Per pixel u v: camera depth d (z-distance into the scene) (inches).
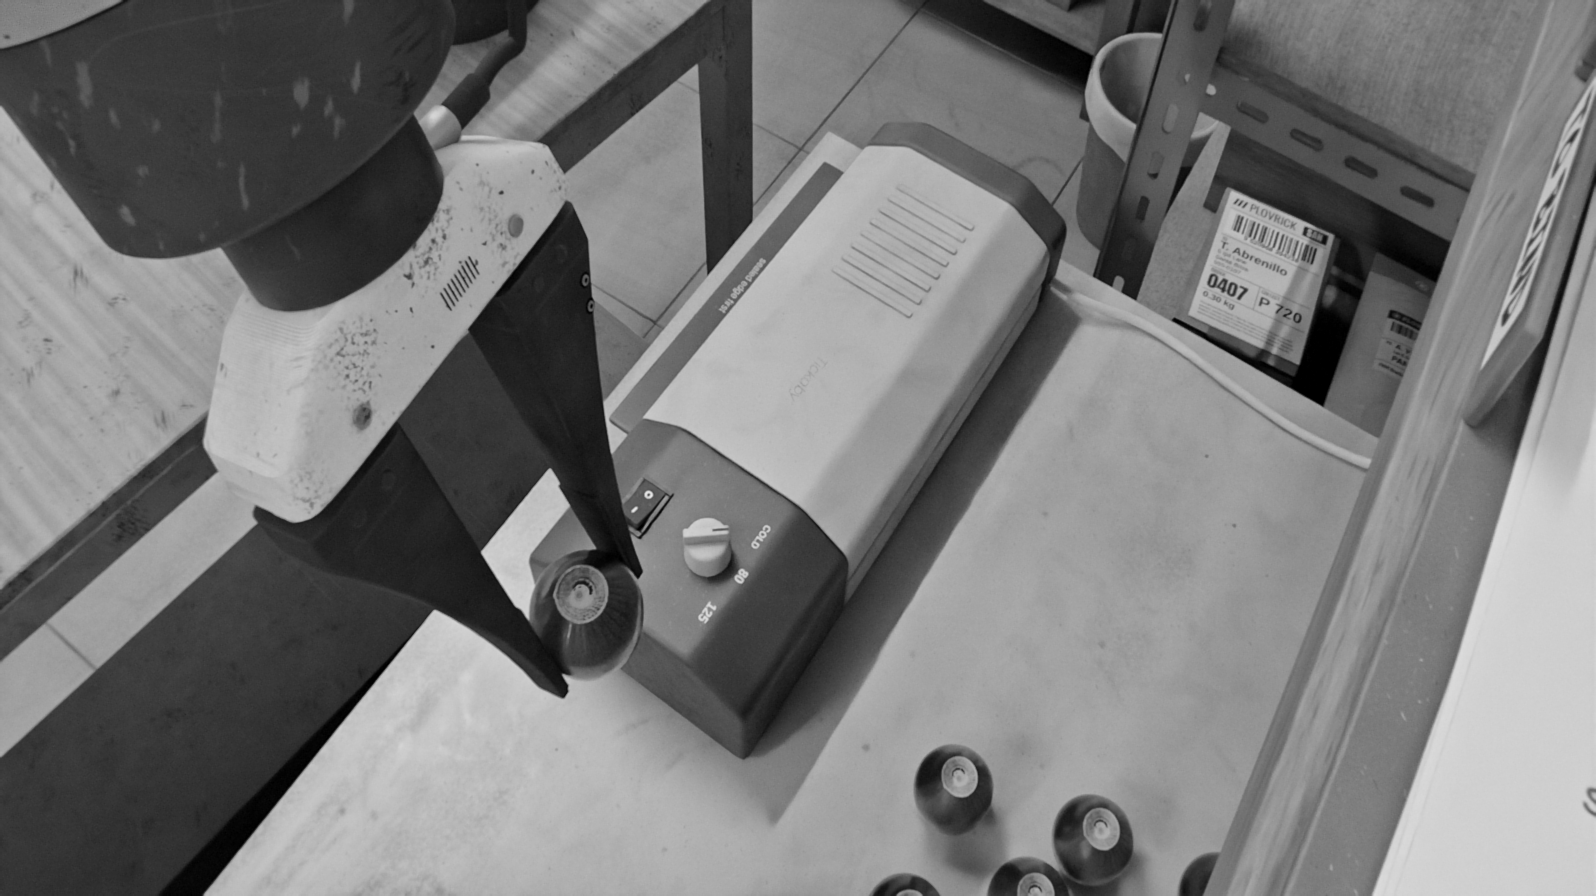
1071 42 78.58
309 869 24.02
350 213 11.38
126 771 45.92
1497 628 6.62
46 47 8.99
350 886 23.91
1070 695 26.86
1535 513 7.03
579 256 14.82
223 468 12.29
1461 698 6.39
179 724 47.01
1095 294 32.86
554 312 14.65
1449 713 6.38
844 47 84.45
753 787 25.43
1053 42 85.97
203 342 32.18
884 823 25.18
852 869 24.66
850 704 26.49
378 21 10.25
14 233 33.80
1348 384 38.01
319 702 47.83
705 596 24.38
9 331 32.04
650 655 24.58
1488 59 30.29
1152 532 29.12
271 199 10.13
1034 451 30.13
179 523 62.80
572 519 25.63
